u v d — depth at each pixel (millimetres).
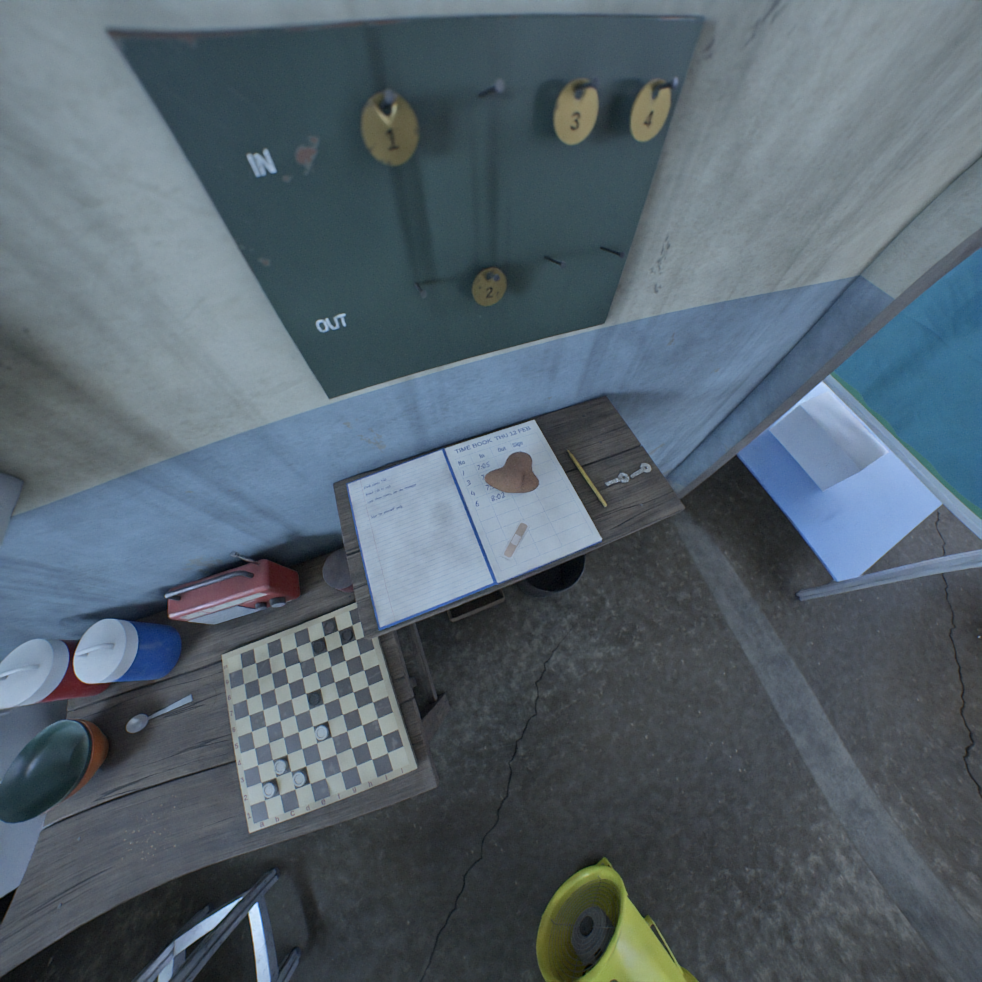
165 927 904
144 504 440
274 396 386
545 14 182
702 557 1543
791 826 1026
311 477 550
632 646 1367
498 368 497
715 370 772
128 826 528
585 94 213
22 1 136
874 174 401
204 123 170
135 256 217
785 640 1353
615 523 544
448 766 1170
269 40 154
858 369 912
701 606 1437
